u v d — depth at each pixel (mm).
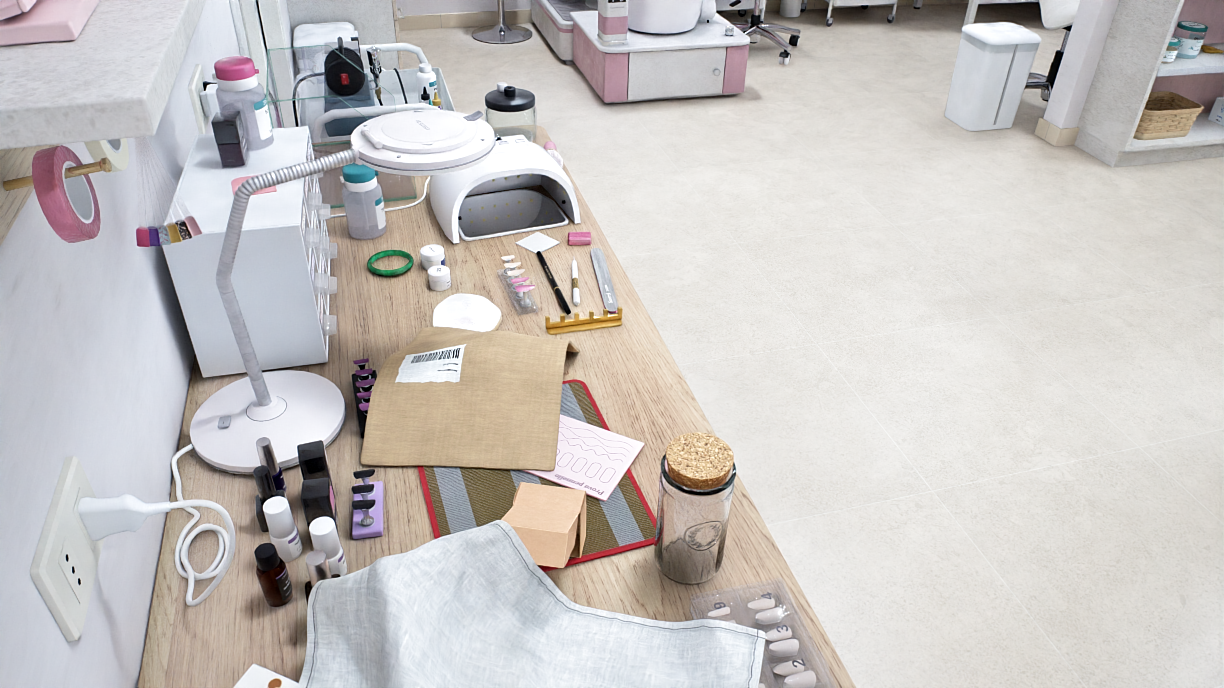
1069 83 3604
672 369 1110
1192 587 1795
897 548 1868
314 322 1059
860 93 4184
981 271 2835
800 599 823
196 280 989
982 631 1698
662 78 3923
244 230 970
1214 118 3746
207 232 962
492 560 747
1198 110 3513
